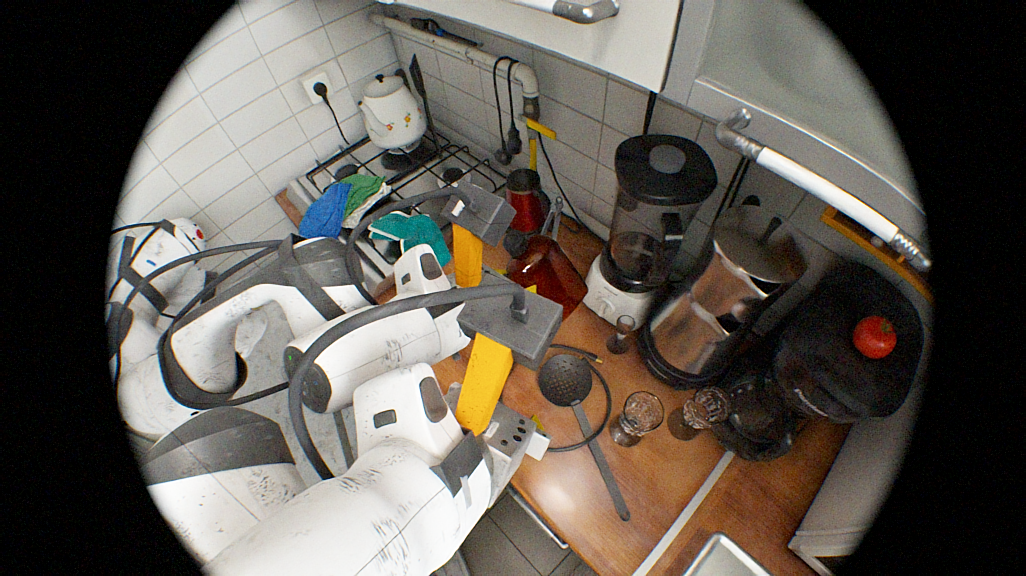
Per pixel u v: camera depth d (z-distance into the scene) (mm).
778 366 481
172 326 394
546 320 253
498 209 360
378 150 1142
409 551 169
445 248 926
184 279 733
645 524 614
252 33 805
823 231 525
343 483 182
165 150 814
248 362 890
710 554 577
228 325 404
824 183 205
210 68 781
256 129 977
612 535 610
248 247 370
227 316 383
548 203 831
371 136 1051
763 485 627
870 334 381
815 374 402
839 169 217
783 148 240
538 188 846
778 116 230
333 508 162
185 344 376
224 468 189
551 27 317
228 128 917
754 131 248
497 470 282
